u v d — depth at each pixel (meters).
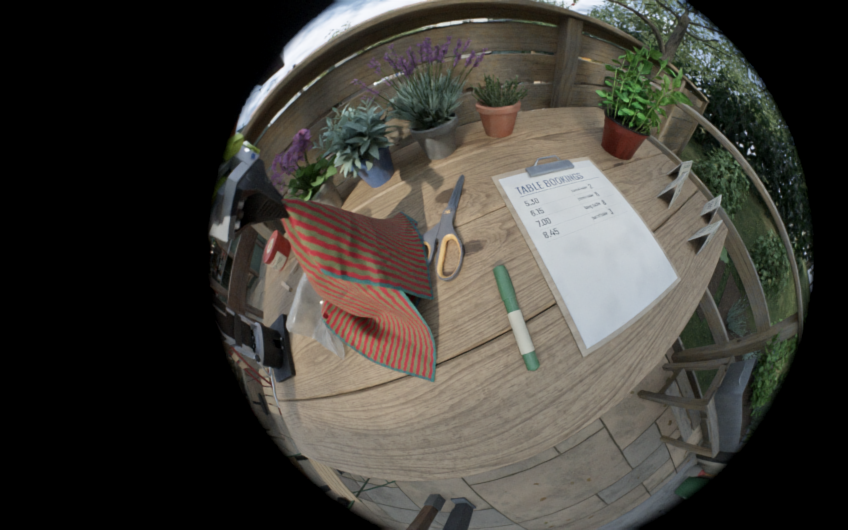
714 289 1.035
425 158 0.368
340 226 0.119
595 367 0.186
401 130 0.442
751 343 0.219
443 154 0.353
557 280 0.235
